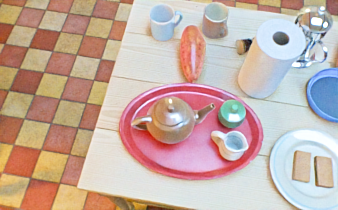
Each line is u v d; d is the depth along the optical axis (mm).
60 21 2107
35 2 2176
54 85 1898
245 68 930
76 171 1677
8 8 2149
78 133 1769
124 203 1244
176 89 998
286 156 907
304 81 1027
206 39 1095
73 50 2009
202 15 1140
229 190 874
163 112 843
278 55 792
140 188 874
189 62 978
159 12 1068
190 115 869
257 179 888
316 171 878
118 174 890
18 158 1704
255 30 1114
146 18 1132
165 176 889
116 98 993
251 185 881
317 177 869
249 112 959
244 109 910
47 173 1670
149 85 1014
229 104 912
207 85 993
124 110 953
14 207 1598
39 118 1805
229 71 1040
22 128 1778
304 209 832
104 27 2090
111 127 951
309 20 901
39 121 1801
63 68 1950
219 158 911
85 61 1974
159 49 1074
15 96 1864
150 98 988
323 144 916
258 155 919
